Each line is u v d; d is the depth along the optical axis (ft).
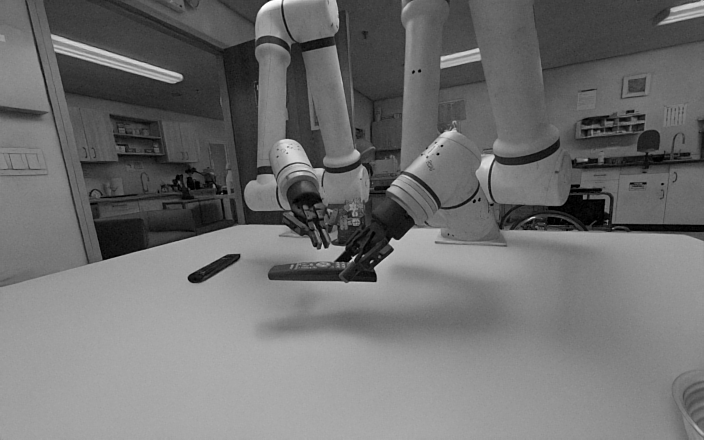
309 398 1.046
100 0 4.638
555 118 13.469
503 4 1.800
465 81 14.360
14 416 1.057
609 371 1.077
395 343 1.341
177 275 2.570
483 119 14.751
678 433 0.823
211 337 1.503
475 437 0.853
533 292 1.763
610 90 12.466
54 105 4.000
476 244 2.864
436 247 2.896
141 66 9.502
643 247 2.460
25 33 3.604
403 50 10.098
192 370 1.248
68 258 4.174
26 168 3.765
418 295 1.831
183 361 1.316
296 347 1.364
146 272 2.725
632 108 12.272
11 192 3.654
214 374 1.212
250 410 1.010
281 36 2.749
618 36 10.166
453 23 8.427
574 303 1.596
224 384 1.148
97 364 1.338
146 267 2.894
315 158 6.264
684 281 1.771
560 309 1.543
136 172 14.443
